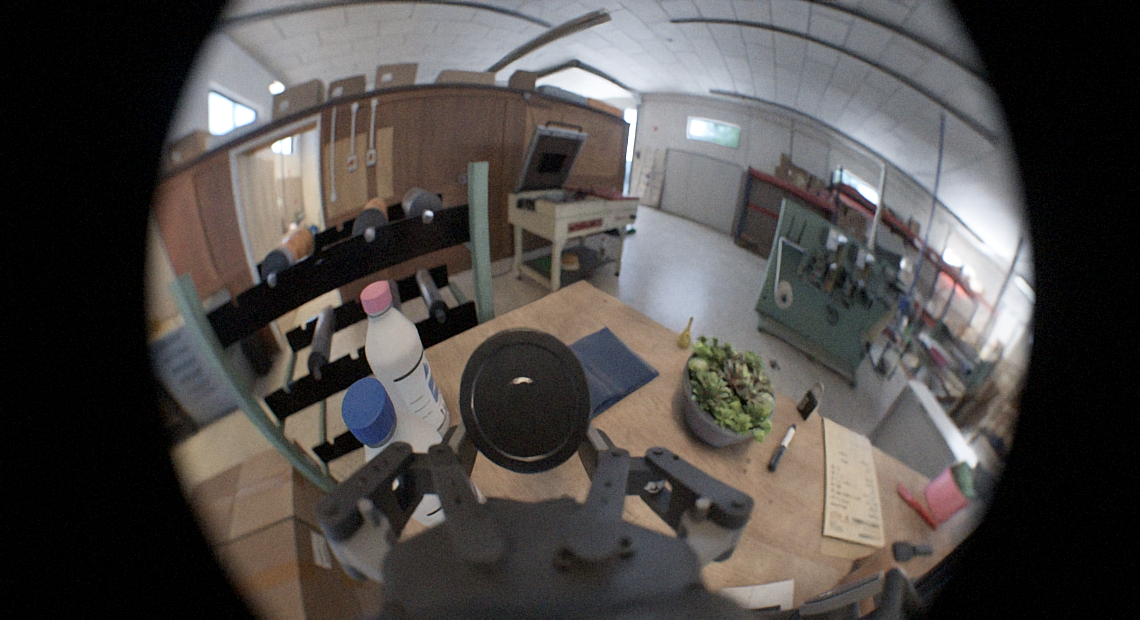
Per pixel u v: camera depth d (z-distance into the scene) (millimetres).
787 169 4015
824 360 1637
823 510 134
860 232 2881
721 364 368
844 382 1401
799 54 1402
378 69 936
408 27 1605
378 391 101
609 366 474
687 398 339
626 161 4399
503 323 559
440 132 1853
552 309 635
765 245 5902
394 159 1572
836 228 1491
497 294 2392
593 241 4133
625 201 2531
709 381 320
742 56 2507
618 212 2504
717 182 6454
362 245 321
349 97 813
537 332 115
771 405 287
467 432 90
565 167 2448
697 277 3341
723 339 2109
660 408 398
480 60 4206
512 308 2218
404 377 214
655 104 6955
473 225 507
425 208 437
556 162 2251
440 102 1681
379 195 1573
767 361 1827
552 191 2546
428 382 259
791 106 3246
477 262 546
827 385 1432
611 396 387
